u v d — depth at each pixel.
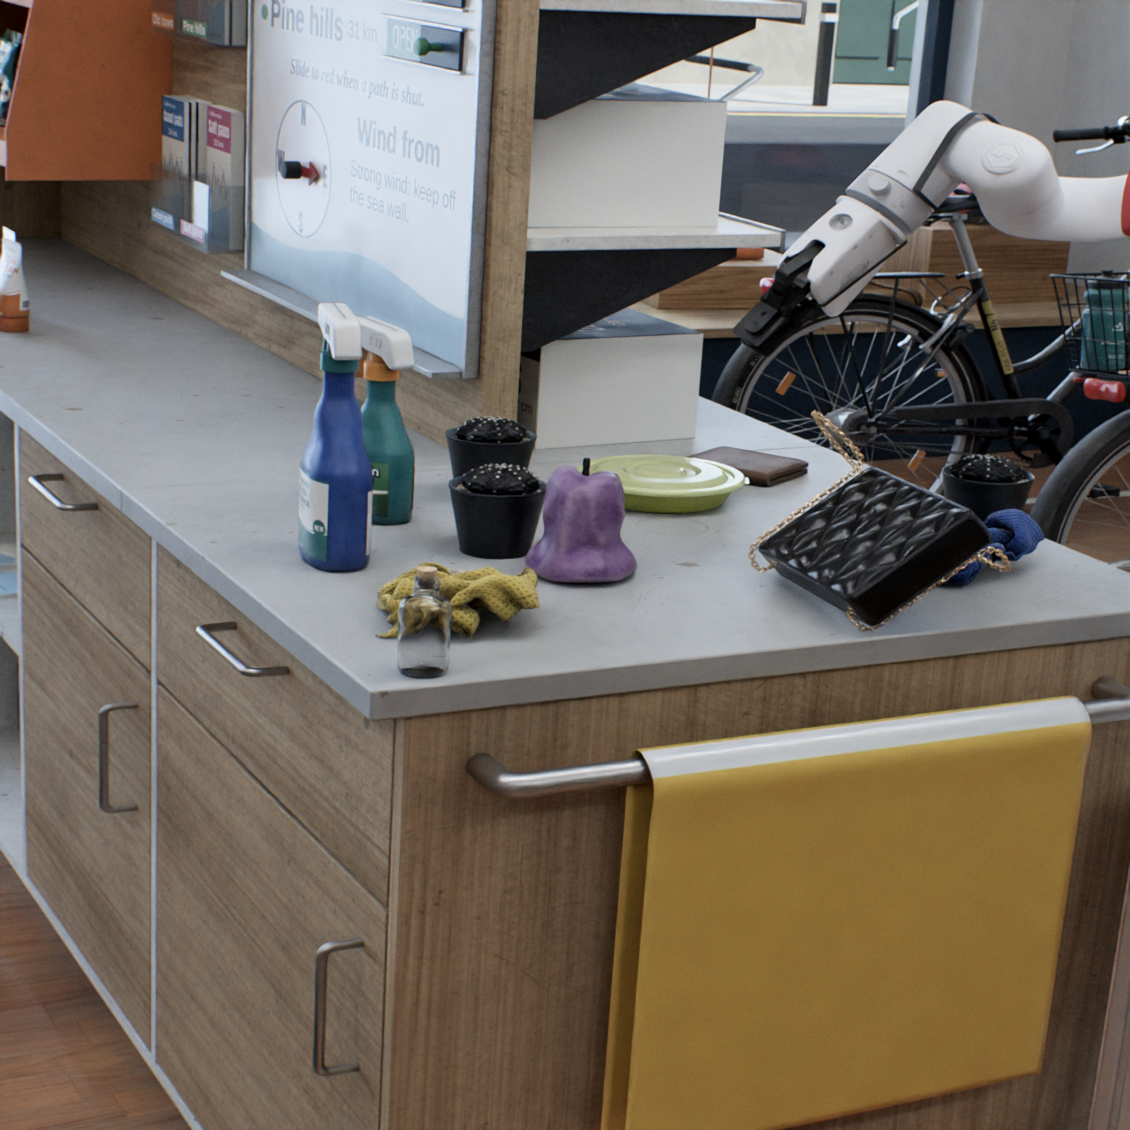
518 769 1.933
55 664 2.837
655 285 2.624
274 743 2.153
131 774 2.589
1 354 3.008
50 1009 2.937
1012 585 2.232
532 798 1.949
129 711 2.571
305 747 2.080
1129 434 4.147
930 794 2.042
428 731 1.881
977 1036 2.166
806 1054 2.076
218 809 2.323
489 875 1.955
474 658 1.927
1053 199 2.174
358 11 2.705
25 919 3.183
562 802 1.964
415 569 2.072
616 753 1.972
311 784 2.076
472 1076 2.016
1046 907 2.151
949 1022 2.143
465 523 2.208
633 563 2.169
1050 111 6.804
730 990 2.011
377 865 1.954
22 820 3.075
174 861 2.477
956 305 5.297
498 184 2.467
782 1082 2.074
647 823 1.964
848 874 2.029
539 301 2.564
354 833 1.994
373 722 1.929
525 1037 2.028
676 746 1.933
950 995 2.133
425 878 1.927
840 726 2.003
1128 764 2.249
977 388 5.323
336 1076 2.097
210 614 2.282
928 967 2.109
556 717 1.933
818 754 1.973
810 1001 2.057
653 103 2.586
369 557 2.163
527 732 1.925
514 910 1.978
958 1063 2.166
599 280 2.589
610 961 2.043
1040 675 2.160
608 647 1.976
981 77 6.657
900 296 6.058
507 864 1.959
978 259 6.294
